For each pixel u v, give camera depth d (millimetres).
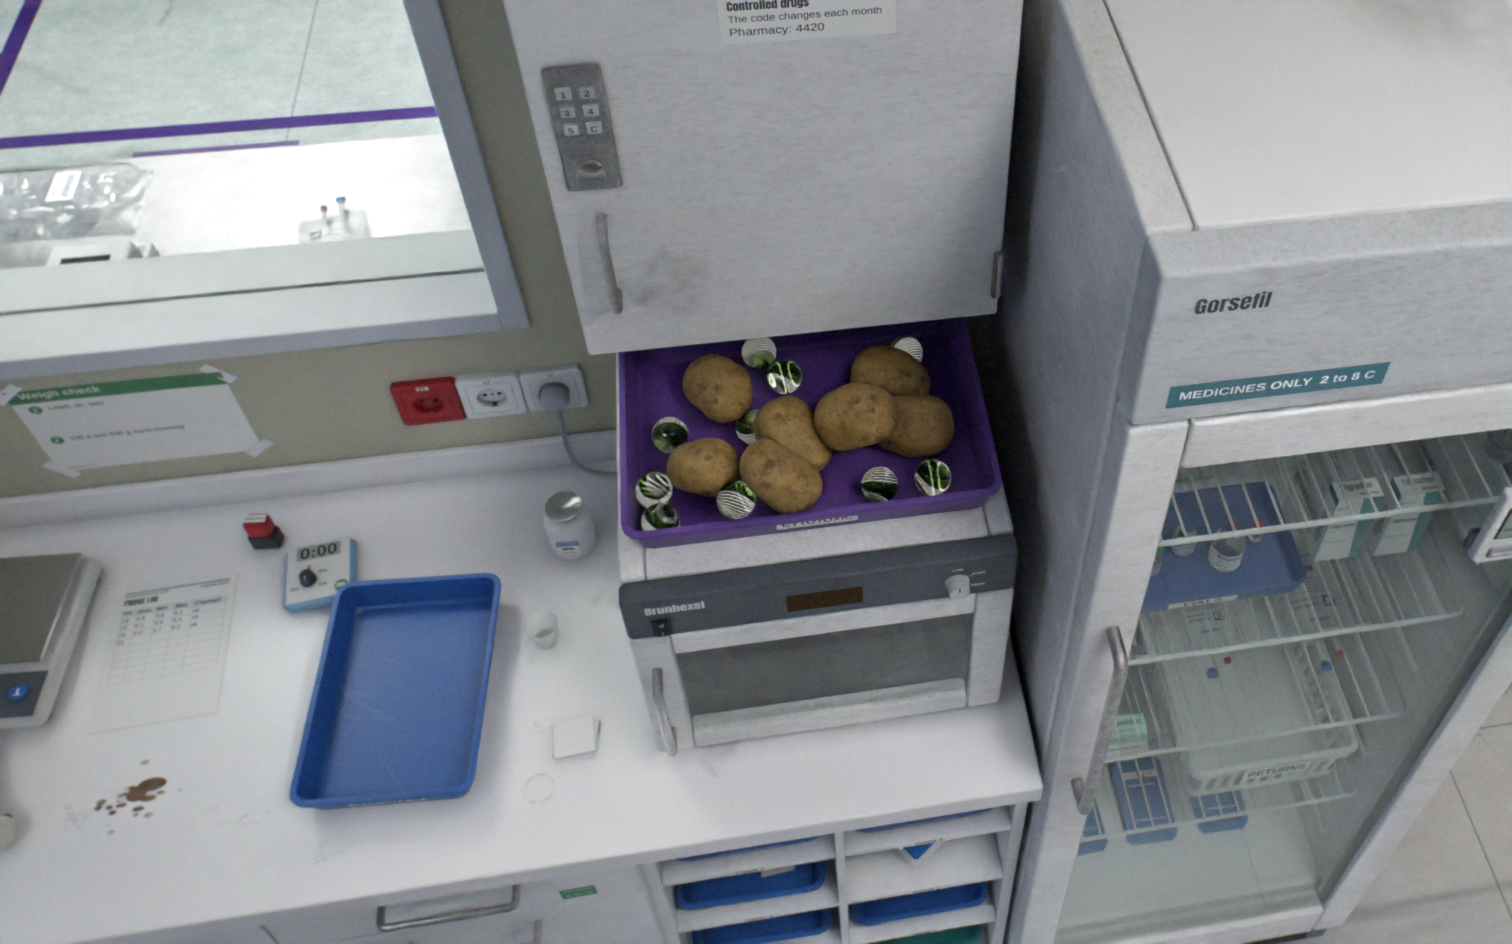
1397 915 2585
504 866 1680
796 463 1519
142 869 1655
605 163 1341
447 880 1665
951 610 1636
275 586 1914
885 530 1580
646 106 1308
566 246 1419
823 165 1402
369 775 1742
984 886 2237
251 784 1730
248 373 1833
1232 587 1806
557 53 1247
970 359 1691
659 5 1230
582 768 1766
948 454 1652
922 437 1599
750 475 1497
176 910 1626
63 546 1938
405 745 1770
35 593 1826
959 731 1826
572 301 1845
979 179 1456
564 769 1764
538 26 1223
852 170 1415
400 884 1659
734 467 1537
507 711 1811
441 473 2034
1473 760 2798
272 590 1910
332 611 1844
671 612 1527
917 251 1519
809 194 1428
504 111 1601
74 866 1653
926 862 2118
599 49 1252
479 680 1835
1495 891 2624
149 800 1709
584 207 1385
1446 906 2601
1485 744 2823
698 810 1738
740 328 1557
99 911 1621
